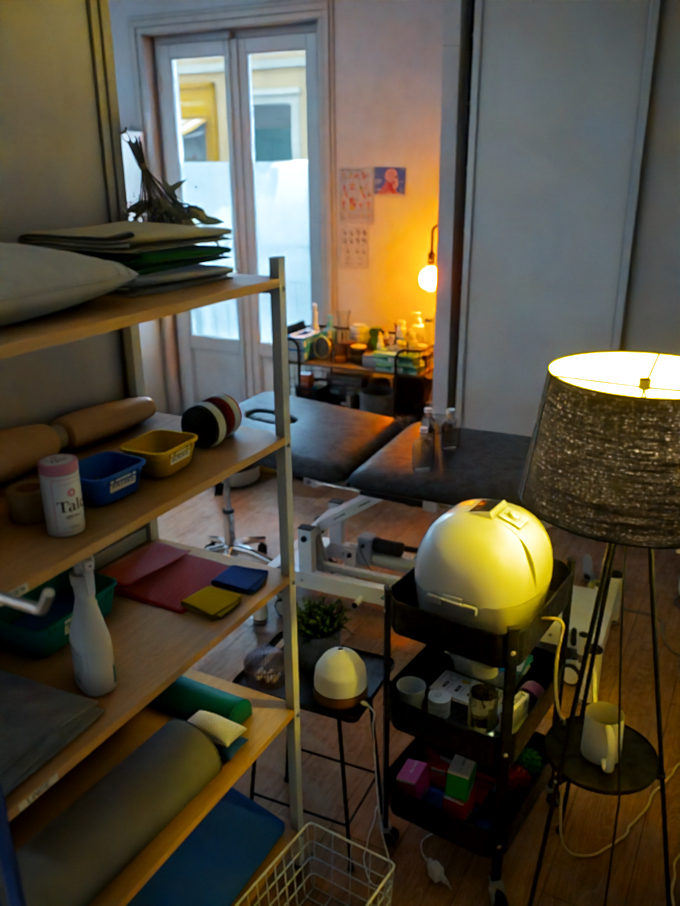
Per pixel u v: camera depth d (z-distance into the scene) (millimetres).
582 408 1483
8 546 1236
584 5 3313
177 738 1710
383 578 3149
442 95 3656
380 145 4454
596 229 3553
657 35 3262
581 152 3487
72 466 1242
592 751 1844
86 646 1385
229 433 1694
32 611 848
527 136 3568
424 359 4303
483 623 1833
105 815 1517
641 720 2662
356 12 4294
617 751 1838
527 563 1828
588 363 1756
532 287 3759
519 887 2058
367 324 4823
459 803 2017
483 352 3965
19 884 1085
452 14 3531
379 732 2616
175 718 1918
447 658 2297
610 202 3494
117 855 1494
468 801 2039
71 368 1736
